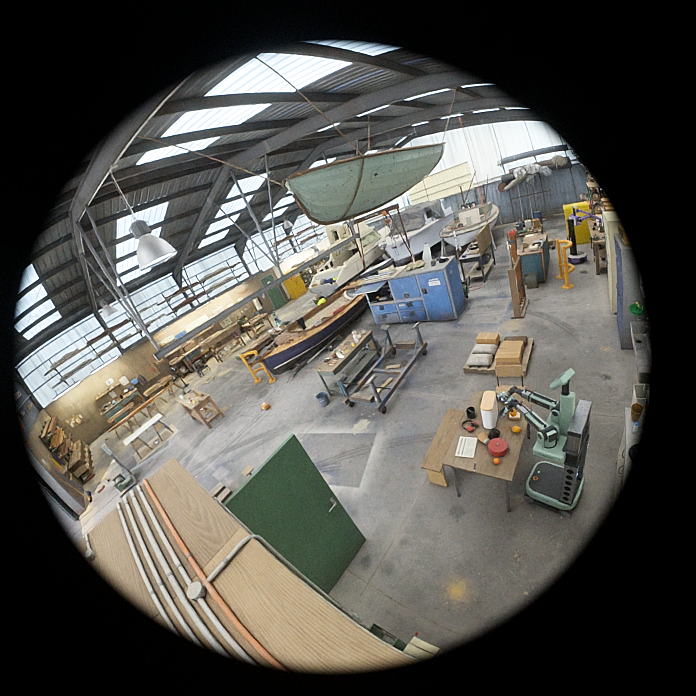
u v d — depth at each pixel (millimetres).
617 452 2789
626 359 3785
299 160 9856
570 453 2153
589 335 4642
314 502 2737
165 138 3531
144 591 1067
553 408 2428
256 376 8993
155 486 1789
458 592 2468
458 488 3292
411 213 12361
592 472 2797
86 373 10819
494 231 13158
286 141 5447
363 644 678
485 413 3083
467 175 13352
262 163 8426
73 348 10434
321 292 13328
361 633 710
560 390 3995
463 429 3342
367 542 3342
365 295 9357
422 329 7537
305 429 5866
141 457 7775
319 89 3689
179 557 1198
